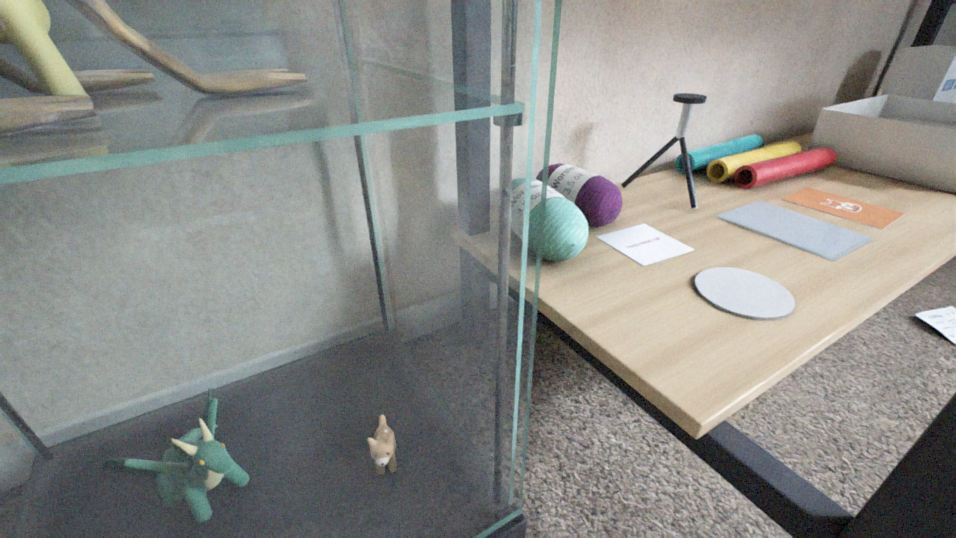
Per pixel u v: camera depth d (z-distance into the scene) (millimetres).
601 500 490
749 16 826
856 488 502
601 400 614
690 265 542
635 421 583
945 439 217
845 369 666
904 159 783
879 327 753
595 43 667
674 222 648
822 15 951
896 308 800
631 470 522
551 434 566
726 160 775
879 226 633
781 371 387
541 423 581
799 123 1112
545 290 494
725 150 853
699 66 815
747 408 602
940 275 897
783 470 324
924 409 600
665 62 764
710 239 602
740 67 881
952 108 916
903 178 792
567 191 616
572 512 479
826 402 611
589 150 762
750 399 374
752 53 882
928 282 874
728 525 467
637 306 468
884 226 633
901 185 781
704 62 817
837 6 966
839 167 867
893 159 796
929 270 544
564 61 652
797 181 798
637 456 538
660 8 703
